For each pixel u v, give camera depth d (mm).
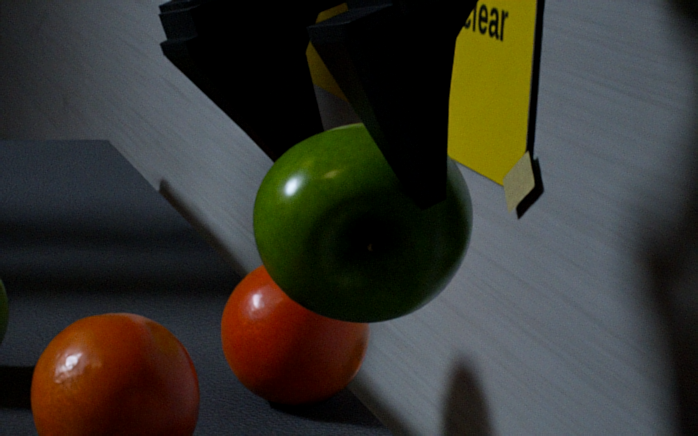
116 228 1267
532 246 841
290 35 701
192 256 1199
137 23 1737
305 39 704
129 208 1332
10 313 1044
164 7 701
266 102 693
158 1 1641
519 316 857
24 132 2532
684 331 701
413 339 1000
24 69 2520
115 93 1855
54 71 2253
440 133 626
